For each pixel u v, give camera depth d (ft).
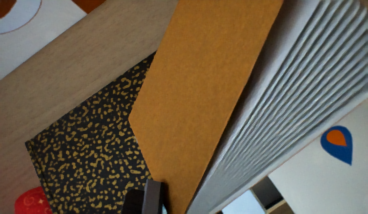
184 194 0.610
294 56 0.565
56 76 1.227
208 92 0.658
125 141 1.231
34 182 1.517
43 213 1.466
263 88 0.573
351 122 1.090
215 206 0.600
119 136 1.243
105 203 1.183
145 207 0.614
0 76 1.144
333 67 0.591
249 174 0.599
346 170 1.053
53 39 1.130
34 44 1.117
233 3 0.691
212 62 0.685
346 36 0.573
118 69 1.304
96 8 1.122
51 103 1.291
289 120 0.585
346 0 0.574
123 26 1.198
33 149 1.339
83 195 1.216
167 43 0.964
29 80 1.198
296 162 1.103
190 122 0.682
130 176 1.186
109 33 1.196
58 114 1.334
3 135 1.302
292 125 0.598
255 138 0.592
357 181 1.035
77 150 1.277
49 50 1.155
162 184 0.671
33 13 1.052
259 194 9.028
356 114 1.092
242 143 0.588
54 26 1.103
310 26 0.566
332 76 0.598
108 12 1.146
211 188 0.593
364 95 0.595
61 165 1.278
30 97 1.242
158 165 0.746
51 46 1.149
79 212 1.201
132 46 1.262
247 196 1.273
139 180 1.172
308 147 1.106
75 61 1.217
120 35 1.216
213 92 0.641
